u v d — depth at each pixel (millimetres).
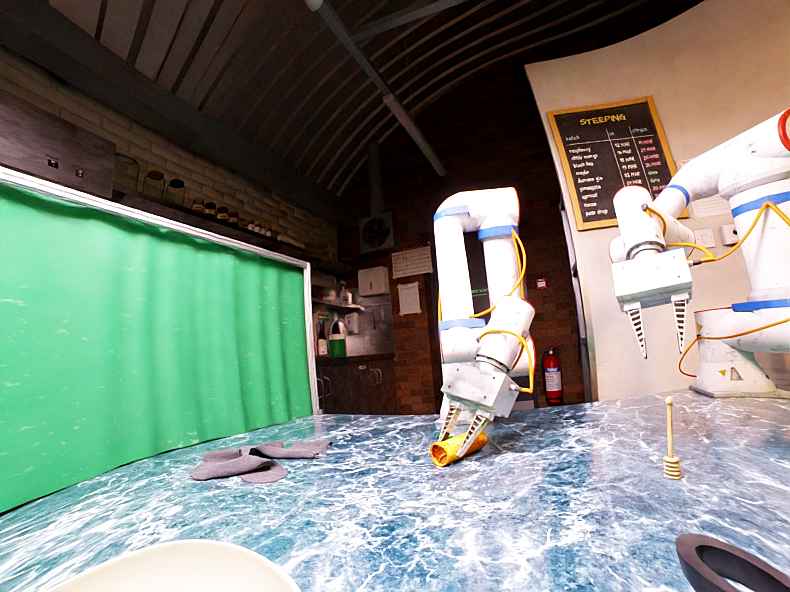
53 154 1008
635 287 483
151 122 1572
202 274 856
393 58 2823
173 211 1664
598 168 1427
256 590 175
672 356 1252
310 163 3238
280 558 287
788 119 598
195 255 835
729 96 1246
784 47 1217
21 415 483
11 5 1197
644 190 544
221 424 842
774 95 1202
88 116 1459
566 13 2826
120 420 577
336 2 2069
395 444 761
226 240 919
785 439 446
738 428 487
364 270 3566
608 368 1357
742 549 252
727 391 674
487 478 497
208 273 877
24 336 488
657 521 283
